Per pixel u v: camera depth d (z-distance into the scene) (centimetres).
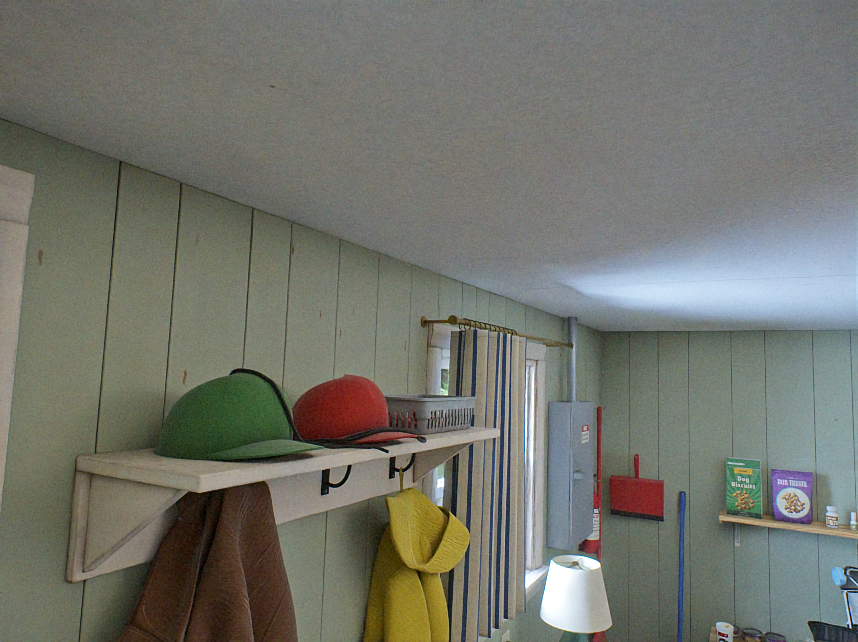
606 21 48.0
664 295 194.3
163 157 82.5
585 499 261.2
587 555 303.6
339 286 127.8
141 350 86.7
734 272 151.3
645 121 66.0
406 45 52.5
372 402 103.8
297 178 89.5
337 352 126.9
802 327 280.0
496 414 159.0
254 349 106.0
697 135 69.2
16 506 71.8
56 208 76.5
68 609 77.0
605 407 317.1
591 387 316.6
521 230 116.1
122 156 82.6
